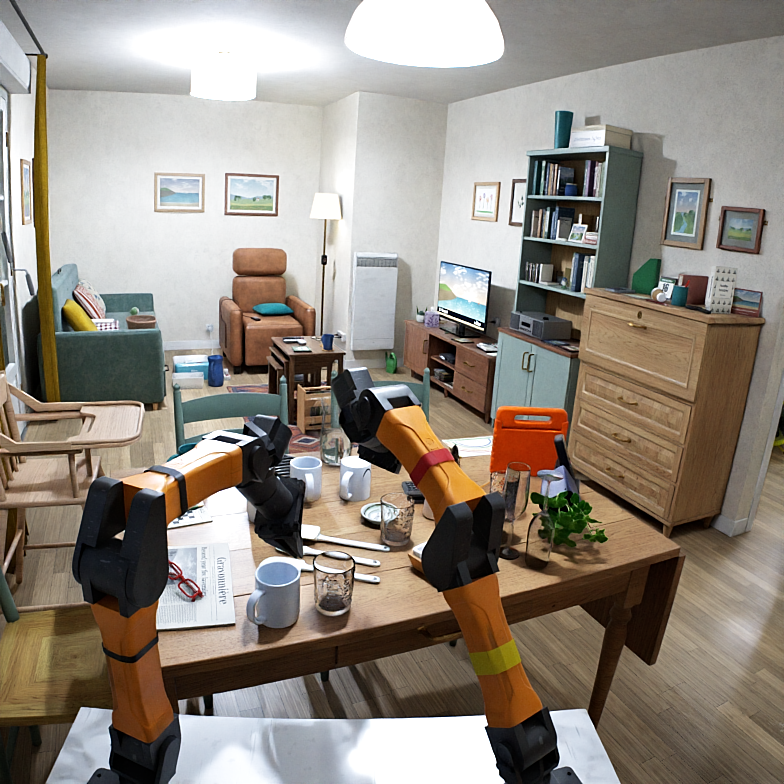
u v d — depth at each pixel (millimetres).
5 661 1267
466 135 5259
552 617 2348
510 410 1746
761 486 3020
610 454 3293
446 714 1831
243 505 1520
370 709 1833
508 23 2985
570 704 1887
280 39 3547
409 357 5616
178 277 5995
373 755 858
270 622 1068
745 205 2837
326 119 6003
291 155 6113
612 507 1637
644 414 3052
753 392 2885
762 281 2792
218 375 5003
